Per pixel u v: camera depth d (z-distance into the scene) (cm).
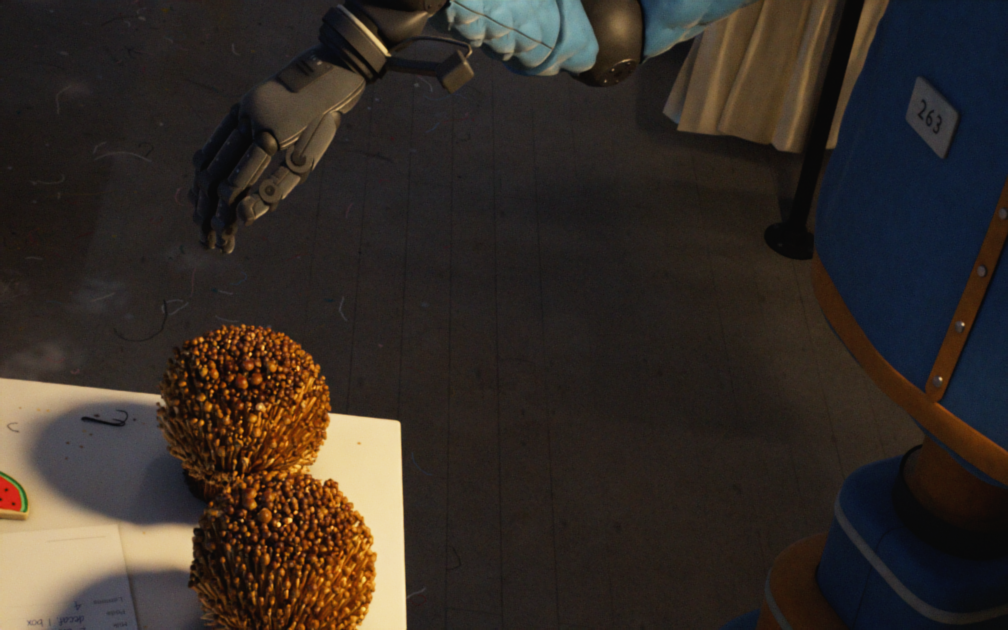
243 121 155.2
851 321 180.9
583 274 351.2
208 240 157.5
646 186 380.1
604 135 393.0
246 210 152.5
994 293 167.0
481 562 285.4
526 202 367.2
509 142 383.9
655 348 336.9
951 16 167.8
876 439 327.6
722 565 294.8
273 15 407.4
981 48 165.0
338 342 321.5
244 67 387.9
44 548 160.0
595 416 318.4
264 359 163.2
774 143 372.5
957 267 169.3
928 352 172.7
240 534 147.3
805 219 369.4
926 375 173.1
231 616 146.0
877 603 192.0
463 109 390.9
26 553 159.2
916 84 172.4
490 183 370.3
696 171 388.3
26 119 357.9
